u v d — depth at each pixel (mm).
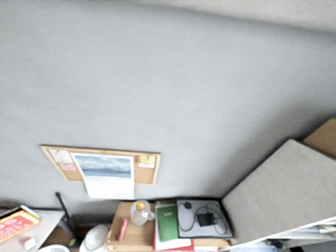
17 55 322
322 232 581
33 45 308
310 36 300
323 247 666
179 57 327
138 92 389
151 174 689
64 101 408
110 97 400
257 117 454
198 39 302
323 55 326
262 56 327
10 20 278
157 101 410
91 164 619
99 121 462
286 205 477
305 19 252
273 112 440
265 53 322
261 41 306
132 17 276
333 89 386
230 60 332
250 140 532
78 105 418
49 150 551
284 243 768
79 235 1319
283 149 521
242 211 691
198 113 441
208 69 347
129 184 743
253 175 654
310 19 250
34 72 349
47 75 355
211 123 471
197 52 320
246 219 656
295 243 713
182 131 496
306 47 314
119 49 315
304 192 428
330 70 350
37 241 835
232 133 505
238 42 307
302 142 476
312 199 404
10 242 816
